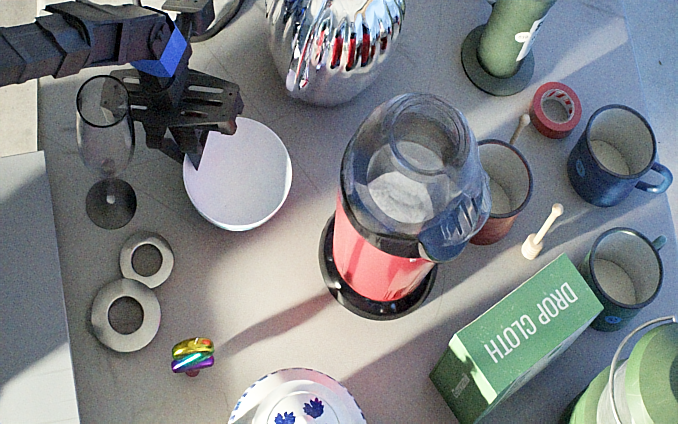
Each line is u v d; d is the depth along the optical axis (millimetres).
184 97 1208
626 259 1344
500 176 1367
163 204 1316
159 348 1253
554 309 1192
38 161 1275
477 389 1182
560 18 1488
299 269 1310
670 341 1082
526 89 1441
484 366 1158
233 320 1277
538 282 1201
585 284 1207
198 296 1281
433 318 1310
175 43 1140
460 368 1195
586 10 1499
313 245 1323
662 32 2421
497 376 1156
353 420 1156
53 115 1338
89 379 1229
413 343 1296
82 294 1263
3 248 1232
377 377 1275
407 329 1301
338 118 1388
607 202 1379
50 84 1353
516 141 1411
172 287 1281
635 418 1070
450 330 1307
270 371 1261
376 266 1190
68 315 1252
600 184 1349
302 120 1381
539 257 1357
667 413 1054
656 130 2327
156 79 1163
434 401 1274
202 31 1223
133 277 1268
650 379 1066
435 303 1317
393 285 1234
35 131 2137
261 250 1312
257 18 1425
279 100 1386
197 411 1233
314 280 1307
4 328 1200
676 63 2396
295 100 1389
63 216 1294
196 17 1211
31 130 2137
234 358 1261
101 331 1239
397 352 1289
